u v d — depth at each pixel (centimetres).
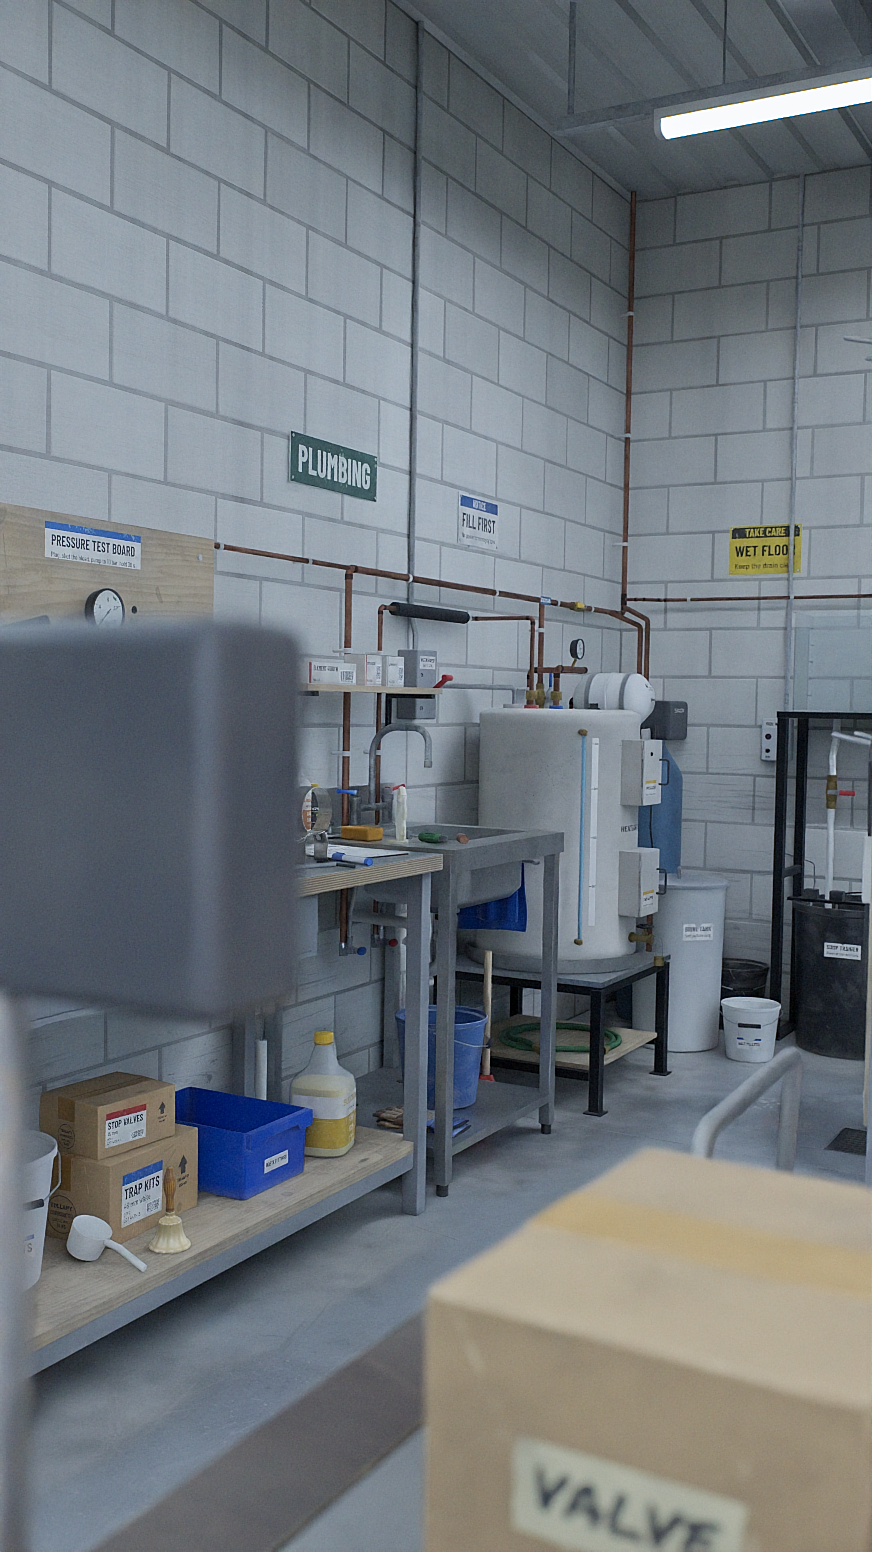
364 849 358.4
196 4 357.9
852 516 567.9
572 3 436.1
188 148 356.9
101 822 35.4
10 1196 38.6
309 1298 306.7
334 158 413.2
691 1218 64.0
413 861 343.2
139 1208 290.7
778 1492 48.7
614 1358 51.7
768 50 465.7
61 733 36.0
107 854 35.4
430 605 471.8
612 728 461.4
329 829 393.2
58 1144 290.9
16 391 310.4
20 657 36.6
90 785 35.6
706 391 595.1
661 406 605.0
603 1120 442.6
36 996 36.9
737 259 587.2
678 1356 50.5
